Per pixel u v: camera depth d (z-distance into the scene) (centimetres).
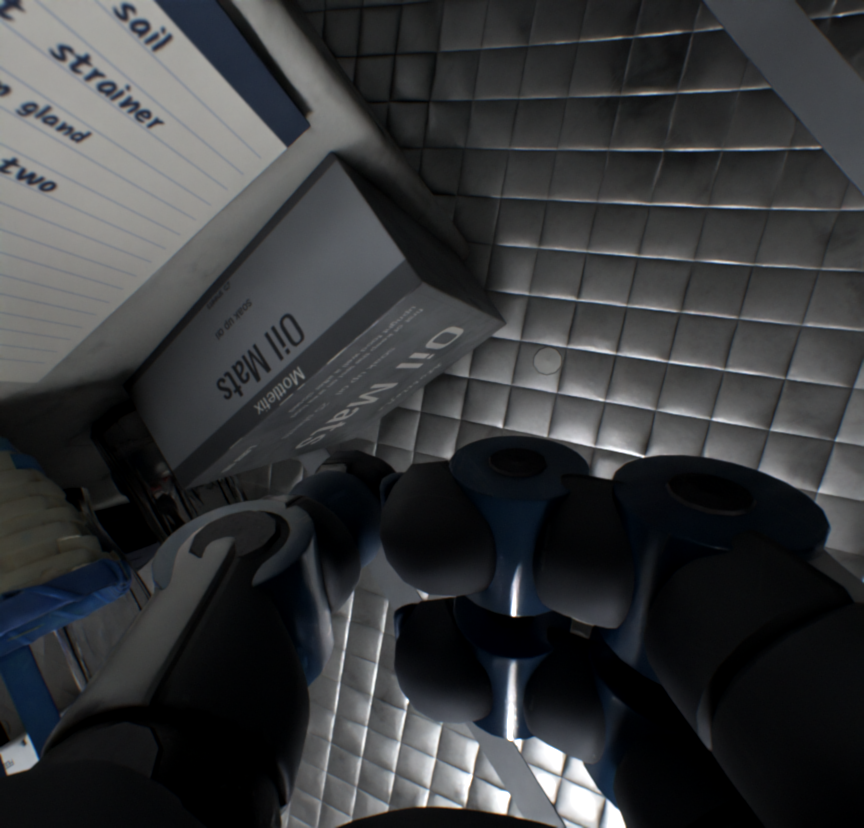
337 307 24.8
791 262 41.2
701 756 5.6
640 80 43.7
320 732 64.8
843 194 39.6
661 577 5.2
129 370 31.0
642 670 5.8
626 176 44.9
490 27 47.7
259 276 26.4
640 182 44.5
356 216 23.6
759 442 43.4
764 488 5.7
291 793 5.5
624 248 45.6
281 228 25.5
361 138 24.4
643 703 6.3
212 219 23.3
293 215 25.1
